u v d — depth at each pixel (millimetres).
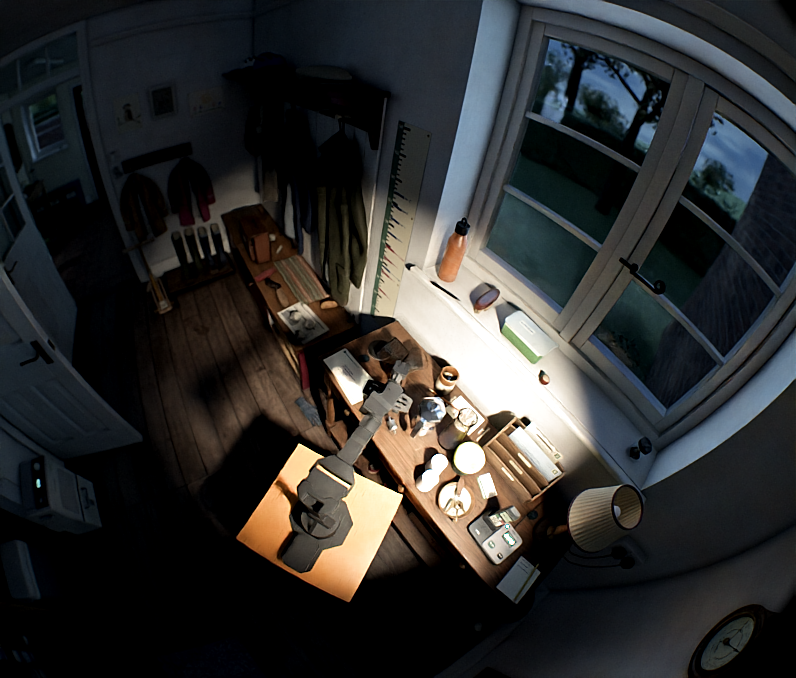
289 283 2020
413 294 1292
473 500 856
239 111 2129
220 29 1558
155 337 2133
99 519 1092
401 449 1002
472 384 1155
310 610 1064
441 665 845
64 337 1787
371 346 1293
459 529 809
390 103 976
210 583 1071
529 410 934
